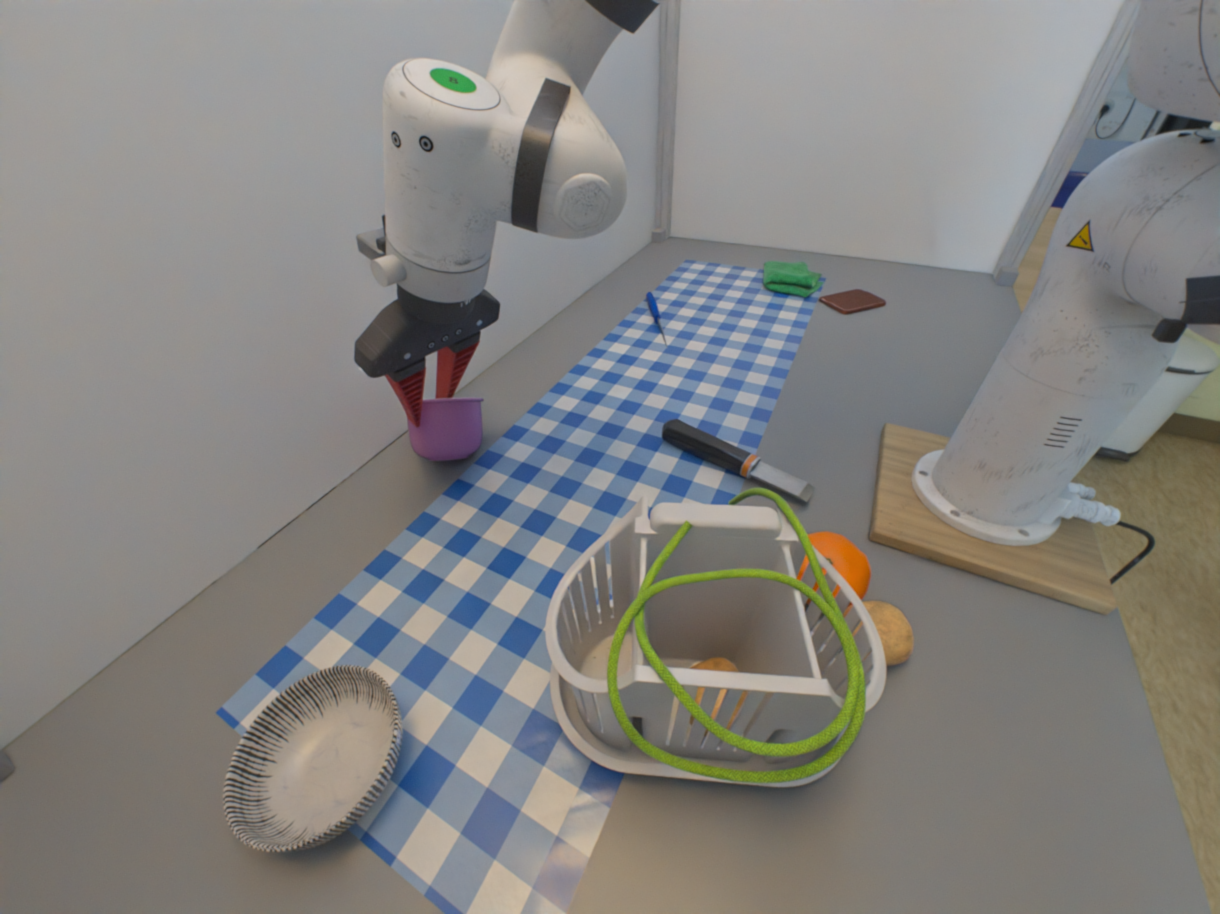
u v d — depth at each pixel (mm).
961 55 773
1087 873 267
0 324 290
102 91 301
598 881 276
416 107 247
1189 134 274
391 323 366
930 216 922
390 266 320
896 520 451
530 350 772
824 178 967
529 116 273
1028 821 287
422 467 565
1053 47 721
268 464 468
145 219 337
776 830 291
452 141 256
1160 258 262
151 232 342
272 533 492
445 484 541
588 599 338
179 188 349
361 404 547
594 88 781
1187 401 1564
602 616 362
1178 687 1010
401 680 371
